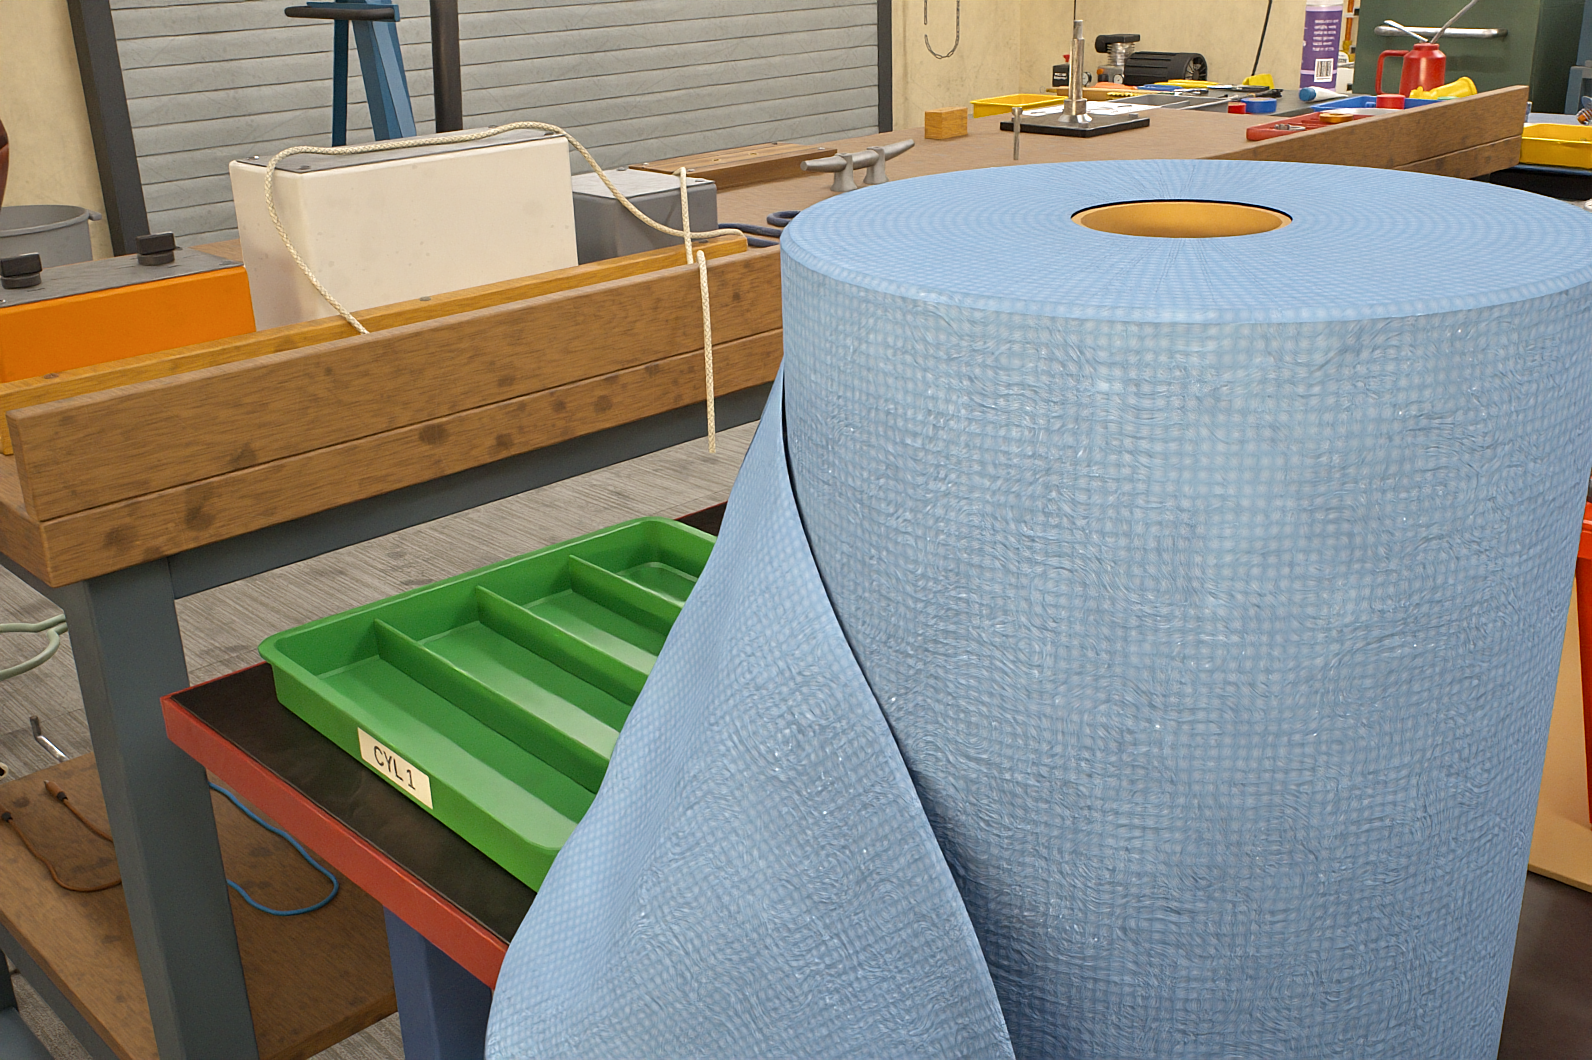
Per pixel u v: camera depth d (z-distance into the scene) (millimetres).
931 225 517
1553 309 420
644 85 5569
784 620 515
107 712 954
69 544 882
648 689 642
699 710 549
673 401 1163
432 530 3390
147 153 4447
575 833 649
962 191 577
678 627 629
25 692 2723
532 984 619
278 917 1315
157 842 990
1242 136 2122
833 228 518
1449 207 518
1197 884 458
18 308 987
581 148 1256
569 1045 585
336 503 991
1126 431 414
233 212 4658
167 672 967
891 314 443
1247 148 1616
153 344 1051
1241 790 446
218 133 4571
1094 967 476
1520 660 464
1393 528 421
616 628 948
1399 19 4053
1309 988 472
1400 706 443
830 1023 528
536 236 1238
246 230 1173
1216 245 473
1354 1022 481
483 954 677
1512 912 518
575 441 1148
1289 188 561
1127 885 462
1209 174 595
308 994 1219
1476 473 425
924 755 483
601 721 839
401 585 3113
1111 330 406
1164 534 422
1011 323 417
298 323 1113
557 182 1240
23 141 4296
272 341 1083
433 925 706
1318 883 459
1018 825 469
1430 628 437
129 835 990
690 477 3657
